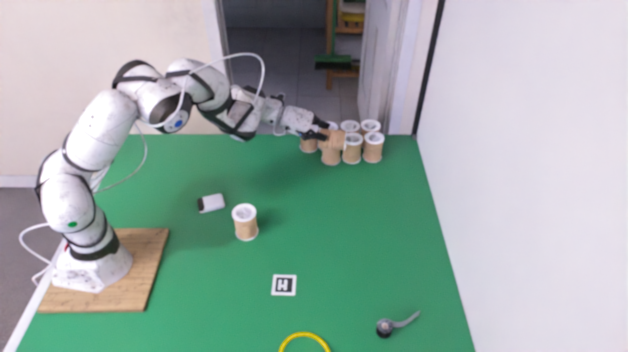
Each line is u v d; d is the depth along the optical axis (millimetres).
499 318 1029
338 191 1606
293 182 1639
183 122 1088
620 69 630
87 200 1065
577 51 730
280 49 3886
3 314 2036
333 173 1676
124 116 1023
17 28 1947
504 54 1003
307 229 1476
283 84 3471
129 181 1638
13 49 2017
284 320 1237
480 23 1146
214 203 1529
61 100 2206
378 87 2344
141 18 1908
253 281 1328
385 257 1395
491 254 1073
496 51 1046
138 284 1303
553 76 801
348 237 1452
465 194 1253
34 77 2117
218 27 1925
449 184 1398
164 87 1068
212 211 1532
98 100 1009
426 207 1552
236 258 1389
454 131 1349
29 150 2437
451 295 1298
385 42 2129
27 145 2412
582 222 715
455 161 1340
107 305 1253
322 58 3138
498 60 1034
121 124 1028
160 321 1234
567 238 757
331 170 1688
